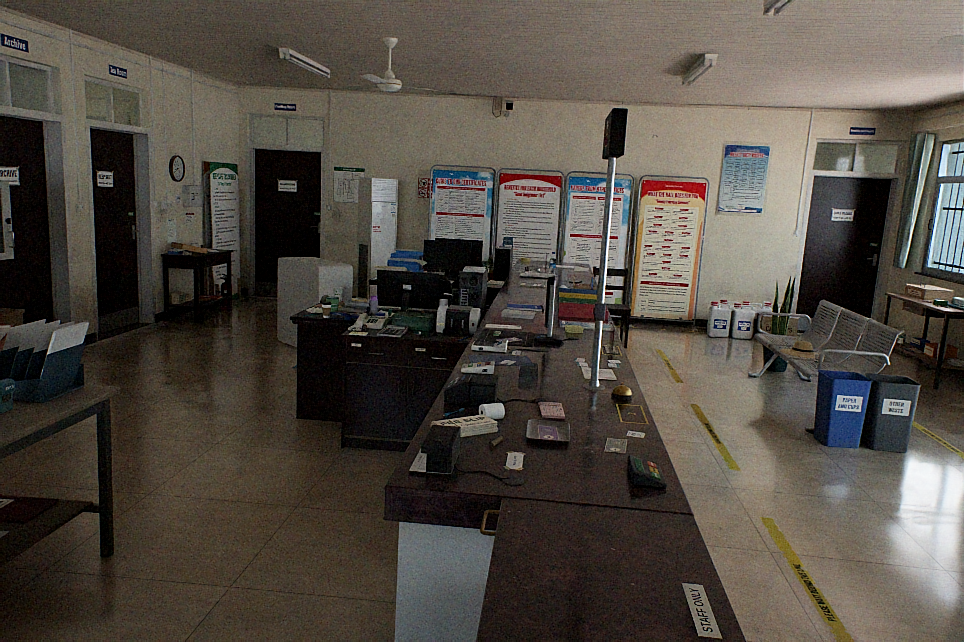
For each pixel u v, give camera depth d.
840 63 6.418
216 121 9.596
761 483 4.613
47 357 2.992
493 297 7.465
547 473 2.262
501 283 7.339
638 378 7.058
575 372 3.539
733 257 9.892
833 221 9.846
